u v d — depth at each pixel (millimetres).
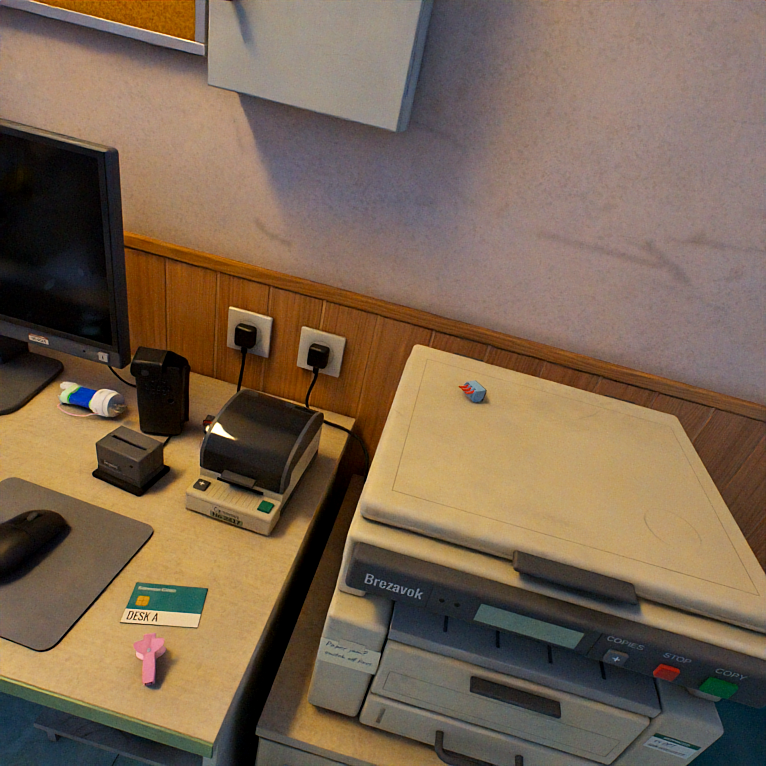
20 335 822
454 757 597
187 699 527
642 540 533
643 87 674
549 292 832
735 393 858
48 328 801
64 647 544
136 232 912
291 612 955
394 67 638
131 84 789
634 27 645
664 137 697
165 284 946
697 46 643
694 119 681
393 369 946
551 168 742
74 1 735
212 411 934
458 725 607
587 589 474
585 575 485
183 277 930
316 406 1020
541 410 720
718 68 650
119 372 974
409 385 701
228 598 632
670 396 873
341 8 617
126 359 821
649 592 491
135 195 878
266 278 898
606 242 778
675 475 651
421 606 497
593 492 585
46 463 750
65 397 848
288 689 680
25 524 613
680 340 831
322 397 1006
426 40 692
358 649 571
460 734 615
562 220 774
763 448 889
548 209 770
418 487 530
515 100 708
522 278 829
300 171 809
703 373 851
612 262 791
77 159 657
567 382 896
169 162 839
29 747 1066
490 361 903
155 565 649
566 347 873
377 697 613
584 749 587
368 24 620
